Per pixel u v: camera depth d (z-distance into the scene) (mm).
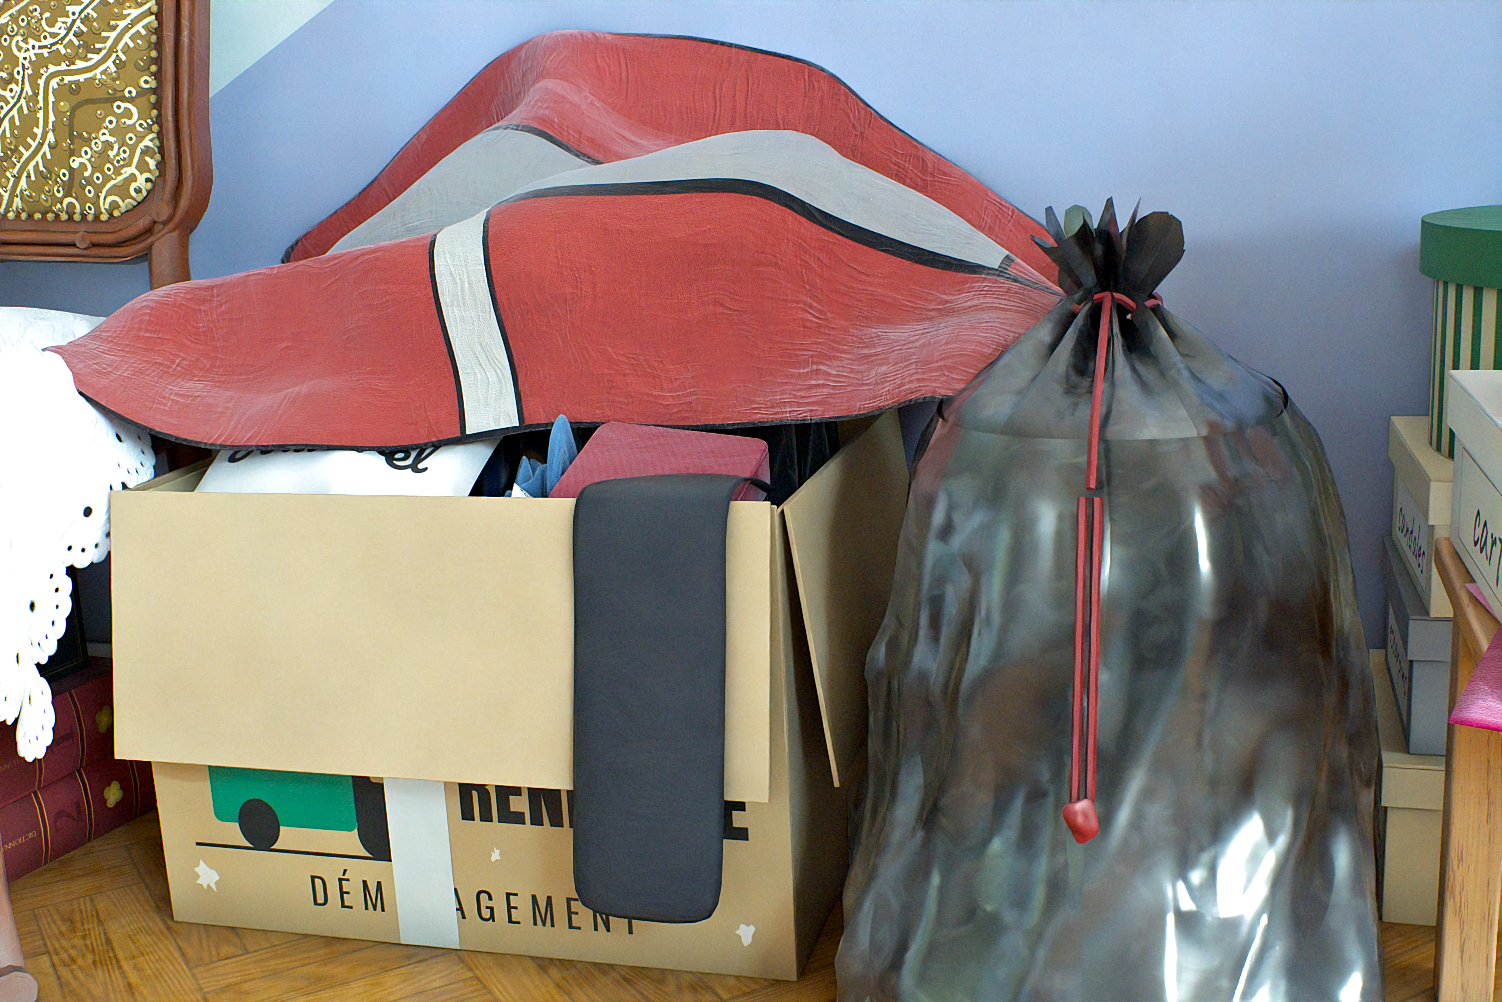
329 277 1298
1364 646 1076
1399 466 1306
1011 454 990
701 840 1109
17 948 1205
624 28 1514
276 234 1650
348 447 1257
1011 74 1437
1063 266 1079
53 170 1481
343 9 1578
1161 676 951
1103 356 1008
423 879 1253
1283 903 954
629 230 1239
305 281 1310
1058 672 964
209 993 1211
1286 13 1369
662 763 1113
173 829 1303
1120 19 1403
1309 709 967
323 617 1196
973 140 1458
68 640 1481
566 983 1204
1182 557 947
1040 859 964
